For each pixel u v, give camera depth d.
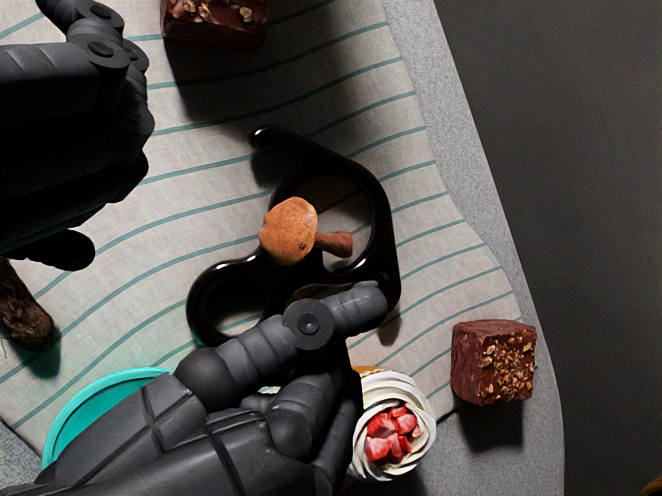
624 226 0.359
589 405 0.494
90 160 0.101
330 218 0.287
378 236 0.283
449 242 0.323
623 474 0.497
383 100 0.294
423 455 0.271
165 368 0.255
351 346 0.300
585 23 0.312
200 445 0.100
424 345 0.322
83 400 0.220
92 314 0.239
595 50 0.315
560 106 0.359
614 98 0.320
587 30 0.313
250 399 0.169
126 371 0.227
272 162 0.270
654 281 0.359
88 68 0.087
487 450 0.355
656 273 0.354
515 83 0.385
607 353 0.437
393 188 0.302
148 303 0.249
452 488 0.344
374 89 0.291
